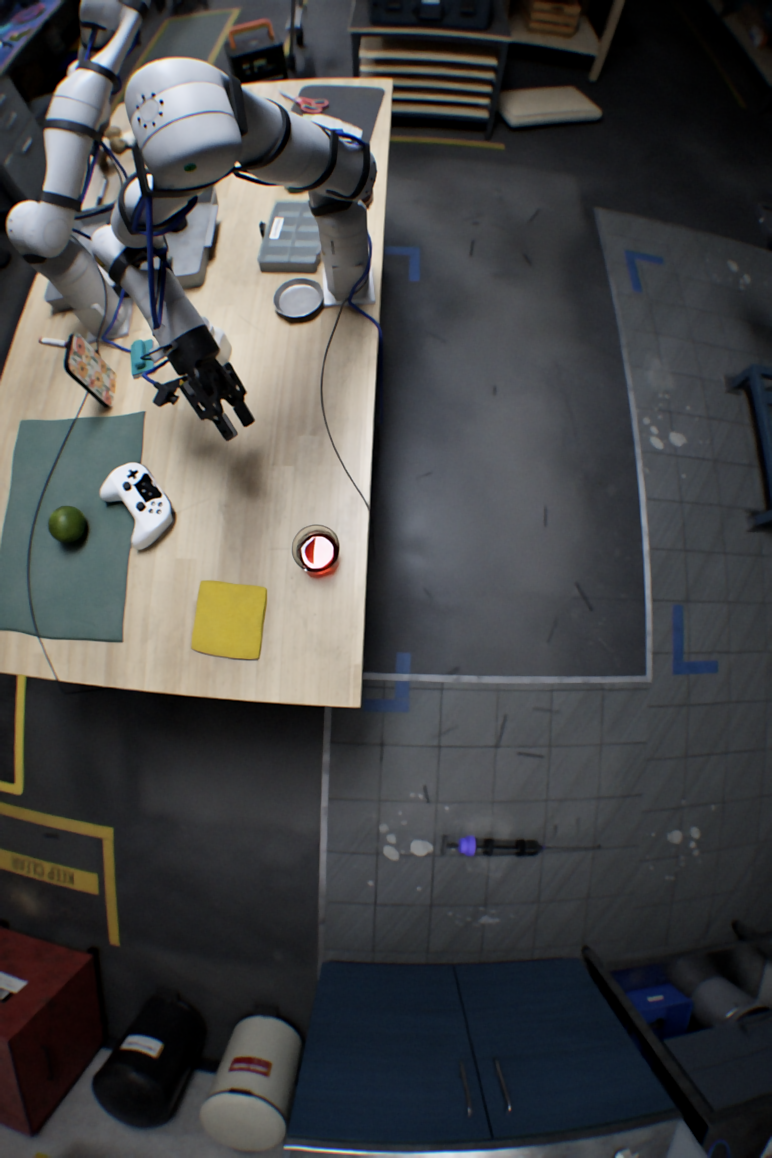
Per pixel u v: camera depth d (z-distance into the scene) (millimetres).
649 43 2351
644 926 1500
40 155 1828
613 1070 855
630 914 1510
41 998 1102
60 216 619
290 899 1532
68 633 823
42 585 838
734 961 1301
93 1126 960
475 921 1518
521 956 1492
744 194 2064
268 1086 1100
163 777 1599
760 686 1641
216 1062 1398
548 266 1928
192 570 844
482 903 1529
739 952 1307
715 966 1302
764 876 1515
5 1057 861
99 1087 1000
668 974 1305
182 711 1637
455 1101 811
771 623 1680
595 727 1627
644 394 1829
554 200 2001
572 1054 937
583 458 1781
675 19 2468
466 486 1762
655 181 2049
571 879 1539
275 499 864
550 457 1781
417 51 1656
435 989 1271
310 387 899
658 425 1807
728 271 1954
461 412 1808
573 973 1309
